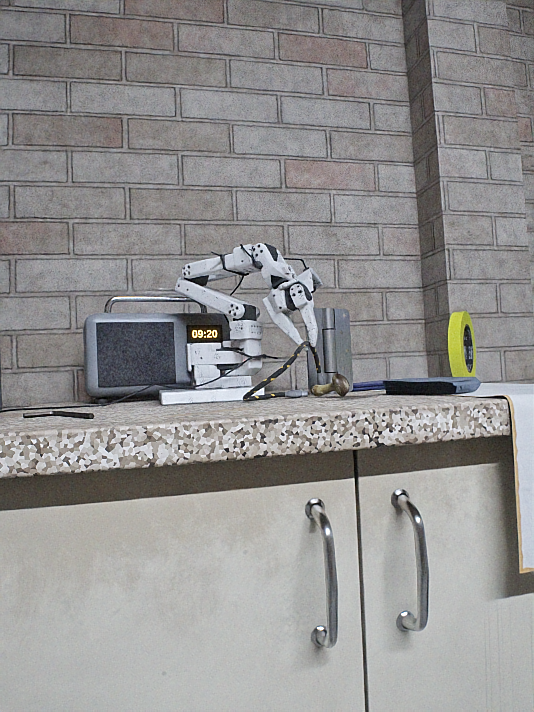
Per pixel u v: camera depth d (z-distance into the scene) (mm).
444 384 631
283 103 1103
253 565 478
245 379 765
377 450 510
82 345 989
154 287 1024
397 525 511
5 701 425
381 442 473
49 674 434
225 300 767
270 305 739
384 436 474
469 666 522
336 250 1114
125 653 449
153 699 452
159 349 860
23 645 430
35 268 976
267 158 1089
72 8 1013
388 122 1157
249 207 1075
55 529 441
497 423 501
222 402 709
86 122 1009
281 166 1095
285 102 1104
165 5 1056
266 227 1081
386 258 1139
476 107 1092
